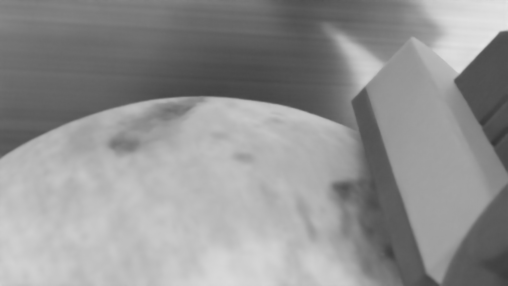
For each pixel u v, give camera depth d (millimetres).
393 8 108
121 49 102
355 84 110
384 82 91
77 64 101
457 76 93
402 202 72
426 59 90
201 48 104
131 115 85
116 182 78
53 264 75
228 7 103
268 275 77
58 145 82
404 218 70
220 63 105
